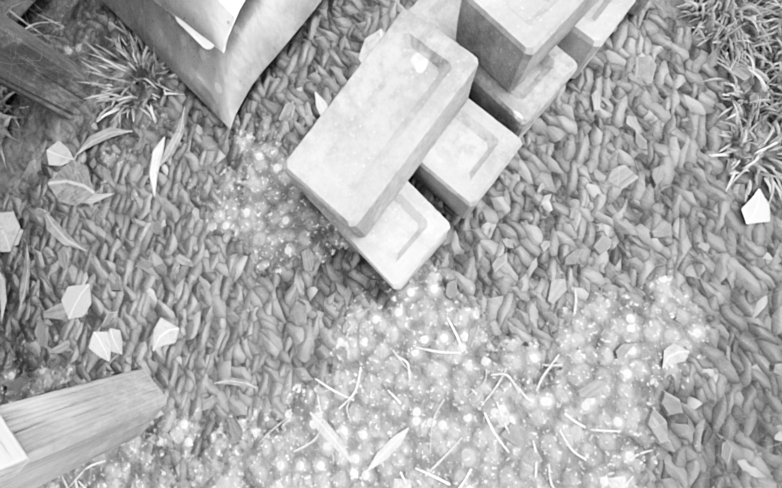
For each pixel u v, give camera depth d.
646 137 0.418
